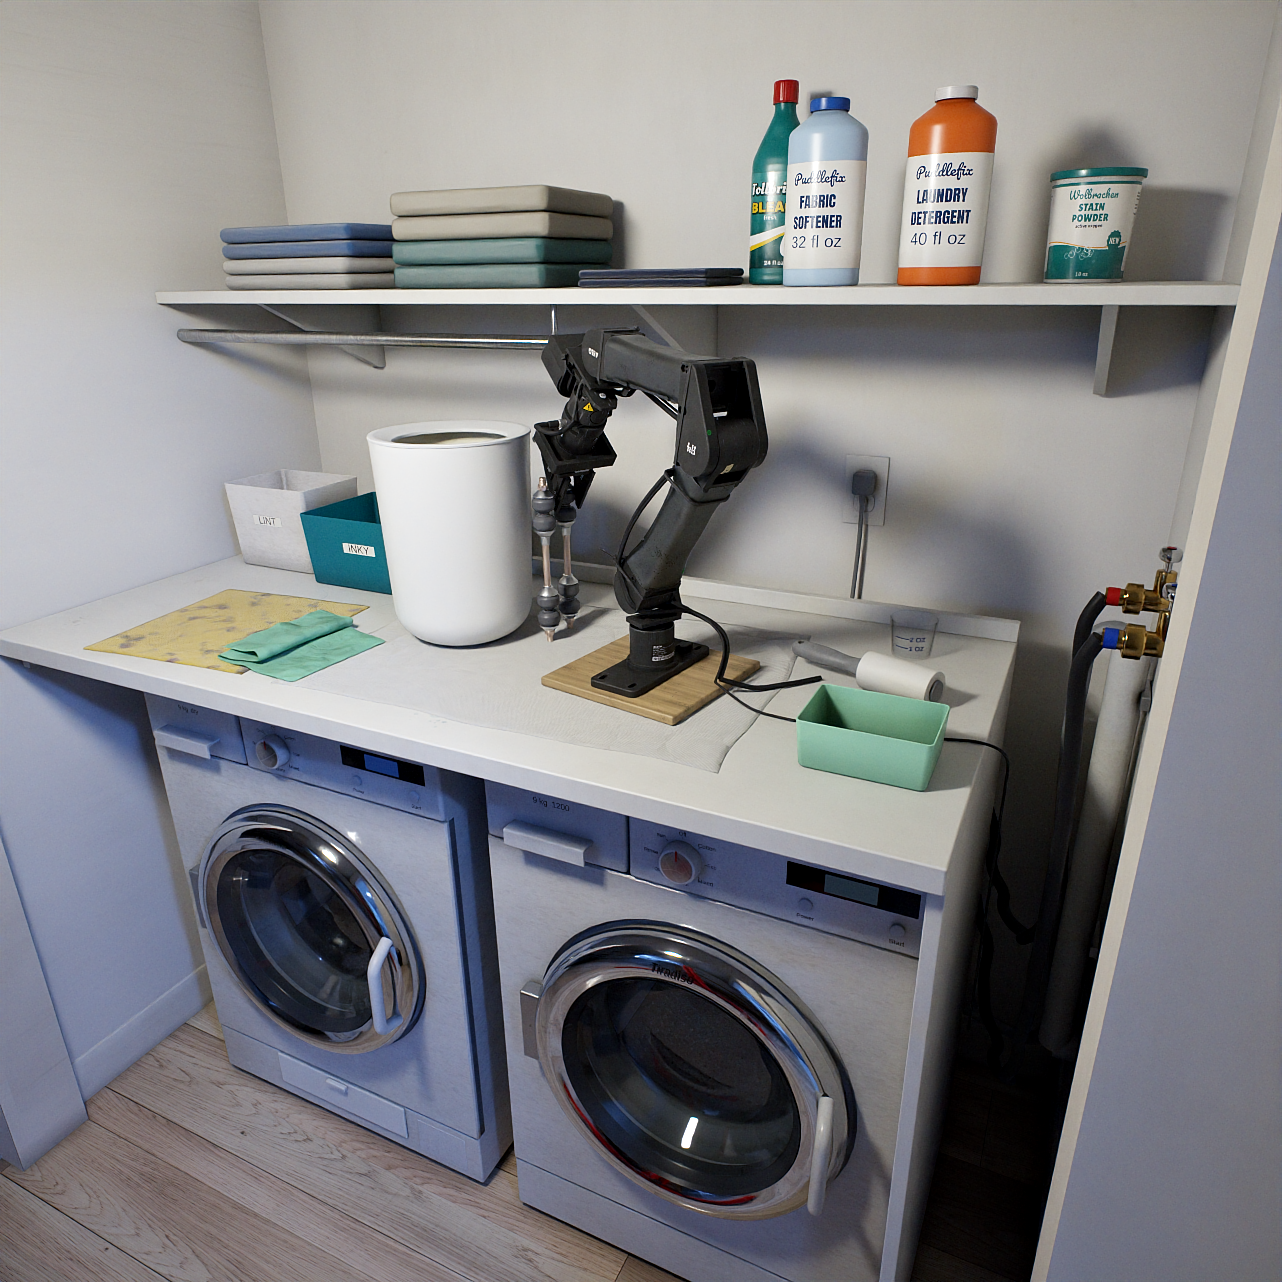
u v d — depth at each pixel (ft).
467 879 4.535
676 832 3.691
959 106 3.524
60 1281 4.739
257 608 5.162
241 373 6.016
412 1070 5.079
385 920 4.567
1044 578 4.814
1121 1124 2.100
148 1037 6.125
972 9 4.137
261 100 5.839
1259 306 1.509
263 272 5.178
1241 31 3.768
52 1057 5.377
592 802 3.389
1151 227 4.117
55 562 5.115
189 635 4.784
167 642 4.696
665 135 4.906
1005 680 4.157
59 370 4.976
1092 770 4.245
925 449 4.860
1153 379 4.306
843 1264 4.113
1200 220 4.032
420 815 4.337
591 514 5.891
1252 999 1.873
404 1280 4.721
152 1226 5.007
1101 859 4.343
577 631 4.774
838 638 4.644
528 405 5.826
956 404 4.719
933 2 4.192
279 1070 5.723
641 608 4.033
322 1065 5.471
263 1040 5.674
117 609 5.194
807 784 3.329
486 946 4.795
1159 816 1.833
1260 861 1.778
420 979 4.818
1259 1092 1.932
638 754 3.545
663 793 3.284
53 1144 5.469
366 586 5.416
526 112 5.197
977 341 4.579
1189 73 3.883
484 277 4.629
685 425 3.379
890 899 3.357
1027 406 4.578
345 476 5.966
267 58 5.815
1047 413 4.549
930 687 3.809
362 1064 5.279
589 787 3.371
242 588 5.517
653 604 4.057
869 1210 3.935
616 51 4.872
